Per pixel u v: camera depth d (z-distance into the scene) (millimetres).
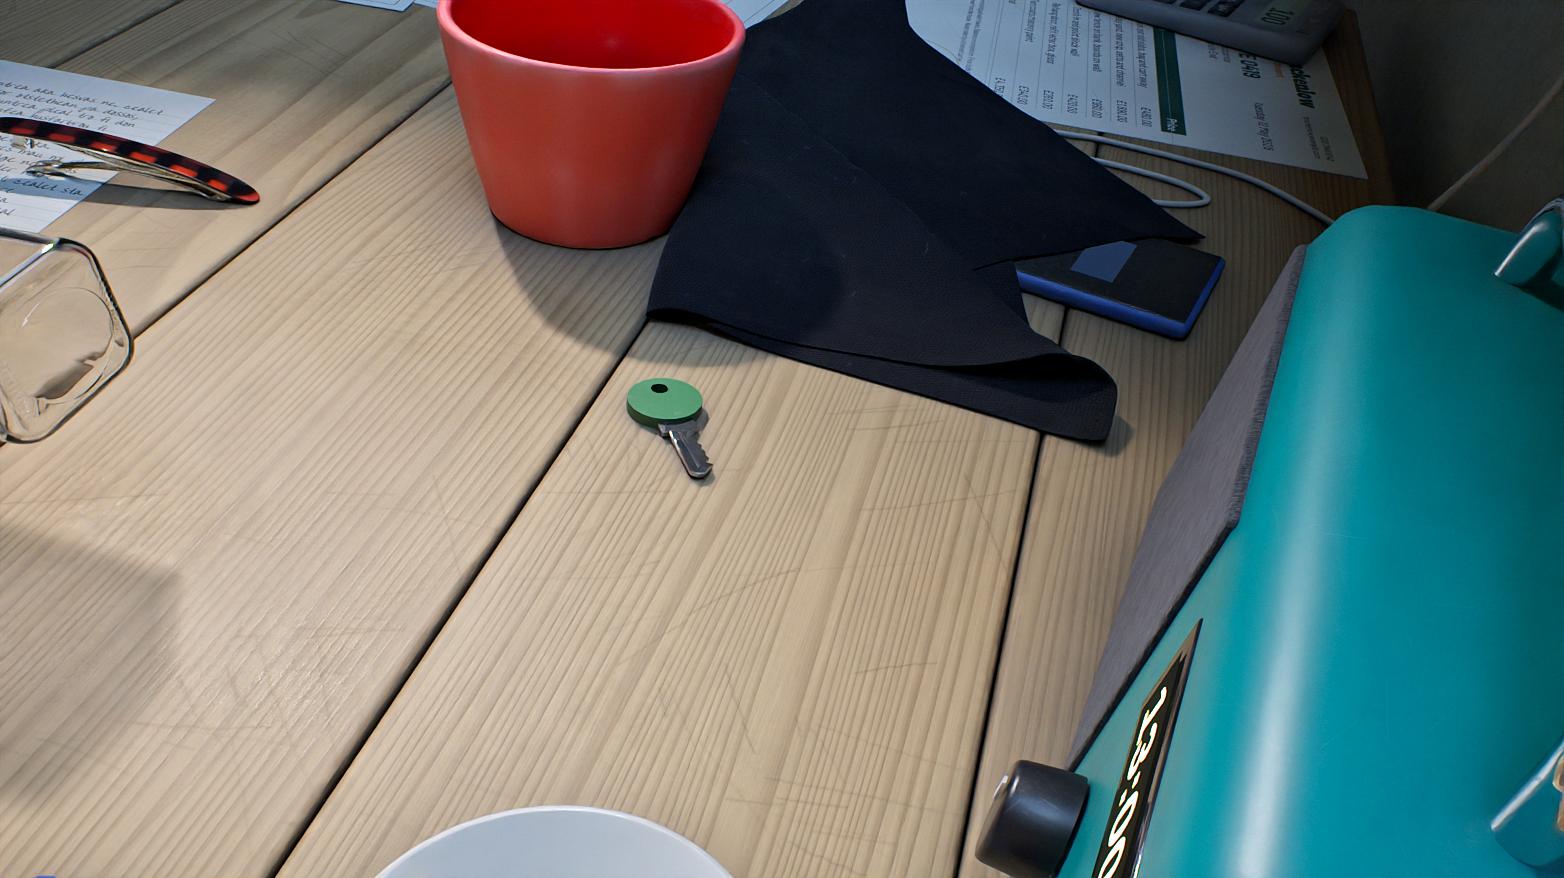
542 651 364
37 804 308
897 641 385
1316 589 213
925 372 491
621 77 456
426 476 413
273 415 426
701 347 487
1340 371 267
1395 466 239
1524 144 615
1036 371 500
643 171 498
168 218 506
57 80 578
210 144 554
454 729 340
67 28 619
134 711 332
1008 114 677
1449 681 197
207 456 407
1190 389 508
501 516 404
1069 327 532
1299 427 256
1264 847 173
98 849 301
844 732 356
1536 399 263
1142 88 735
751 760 345
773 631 382
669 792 334
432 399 443
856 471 443
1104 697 306
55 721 326
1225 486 267
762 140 574
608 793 331
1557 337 284
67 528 376
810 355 490
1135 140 681
